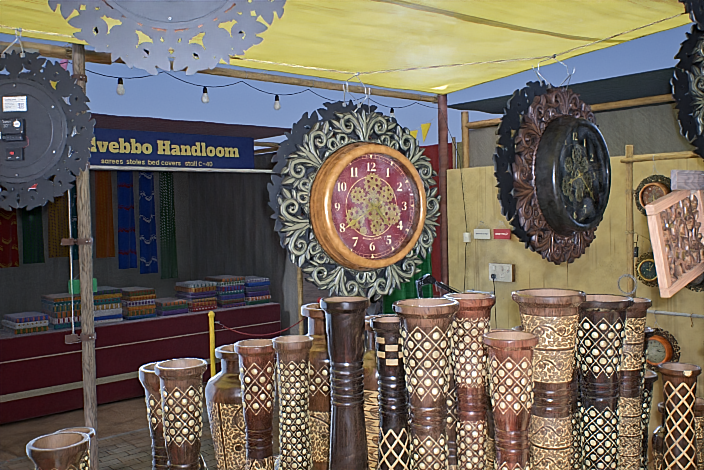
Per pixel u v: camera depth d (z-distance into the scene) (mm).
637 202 4565
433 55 4495
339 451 1696
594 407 1539
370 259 1964
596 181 2270
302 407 1996
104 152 6567
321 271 1958
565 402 1412
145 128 7122
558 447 1410
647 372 2034
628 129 5356
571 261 2231
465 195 6135
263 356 2134
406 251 2024
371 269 2010
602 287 5182
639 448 1663
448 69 5002
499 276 5821
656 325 4884
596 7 3891
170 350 7223
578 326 1545
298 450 1988
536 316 1397
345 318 1679
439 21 3770
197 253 9951
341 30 3751
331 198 1892
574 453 1950
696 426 1858
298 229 1912
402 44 4145
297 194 1910
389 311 6183
